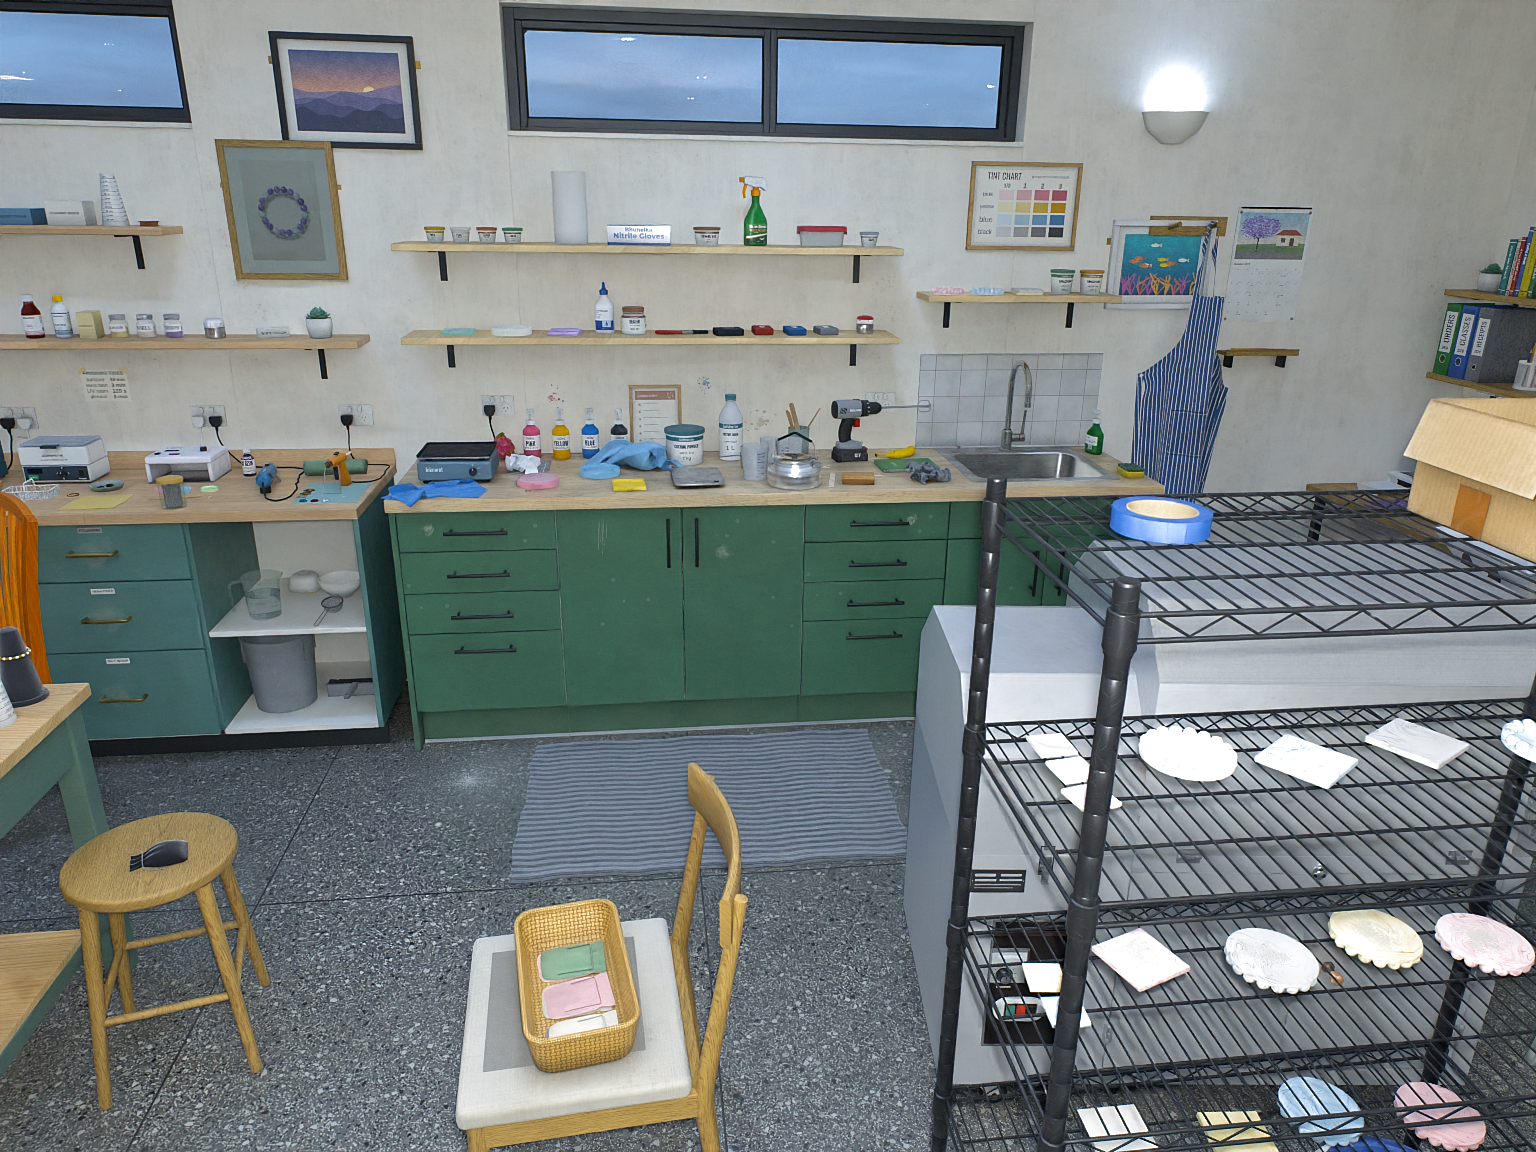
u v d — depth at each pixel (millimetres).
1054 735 1445
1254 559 2206
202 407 3743
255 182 3519
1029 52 3717
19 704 2309
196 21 3358
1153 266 4001
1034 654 2114
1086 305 4031
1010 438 4078
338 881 2985
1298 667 1934
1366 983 2155
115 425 3737
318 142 3495
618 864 3067
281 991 2576
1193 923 2098
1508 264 3862
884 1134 2211
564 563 3512
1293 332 4173
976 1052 2201
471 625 3544
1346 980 2151
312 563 3962
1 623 3151
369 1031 2458
